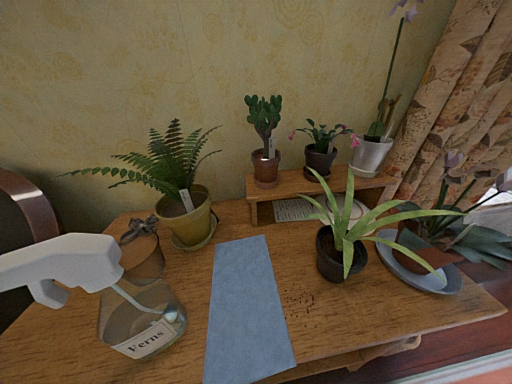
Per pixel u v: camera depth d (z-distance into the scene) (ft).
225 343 0.778
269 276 1.052
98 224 1.846
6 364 0.753
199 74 1.235
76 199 1.640
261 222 1.499
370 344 0.775
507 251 0.741
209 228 1.354
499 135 1.255
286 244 1.273
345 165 1.706
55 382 0.698
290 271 1.082
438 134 1.245
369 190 1.634
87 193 1.623
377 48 1.317
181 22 1.070
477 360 2.257
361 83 1.445
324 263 0.944
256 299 0.938
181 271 1.115
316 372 1.786
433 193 1.556
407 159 1.395
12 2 0.926
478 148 1.317
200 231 1.229
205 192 1.382
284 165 1.789
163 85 1.239
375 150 1.293
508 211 3.118
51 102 1.194
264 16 1.114
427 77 1.151
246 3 1.068
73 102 1.214
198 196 1.343
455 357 2.297
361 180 1.419
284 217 1.538
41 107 1.201
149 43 1.102
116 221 1.597
